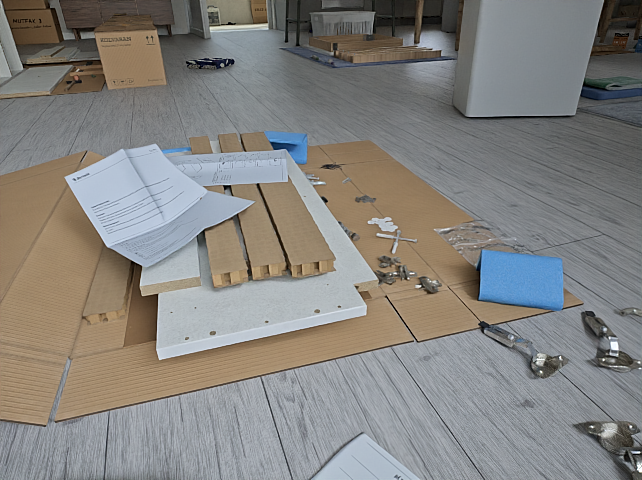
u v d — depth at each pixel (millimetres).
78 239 898
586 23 1599
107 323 705
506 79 1697
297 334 674
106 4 5104
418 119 1791
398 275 805
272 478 481
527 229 962
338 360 632
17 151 1520
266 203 834
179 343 553
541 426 531
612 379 592
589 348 643
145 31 2424
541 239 923
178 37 5405
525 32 1617
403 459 497
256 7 7497
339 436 524
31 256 783
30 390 566
